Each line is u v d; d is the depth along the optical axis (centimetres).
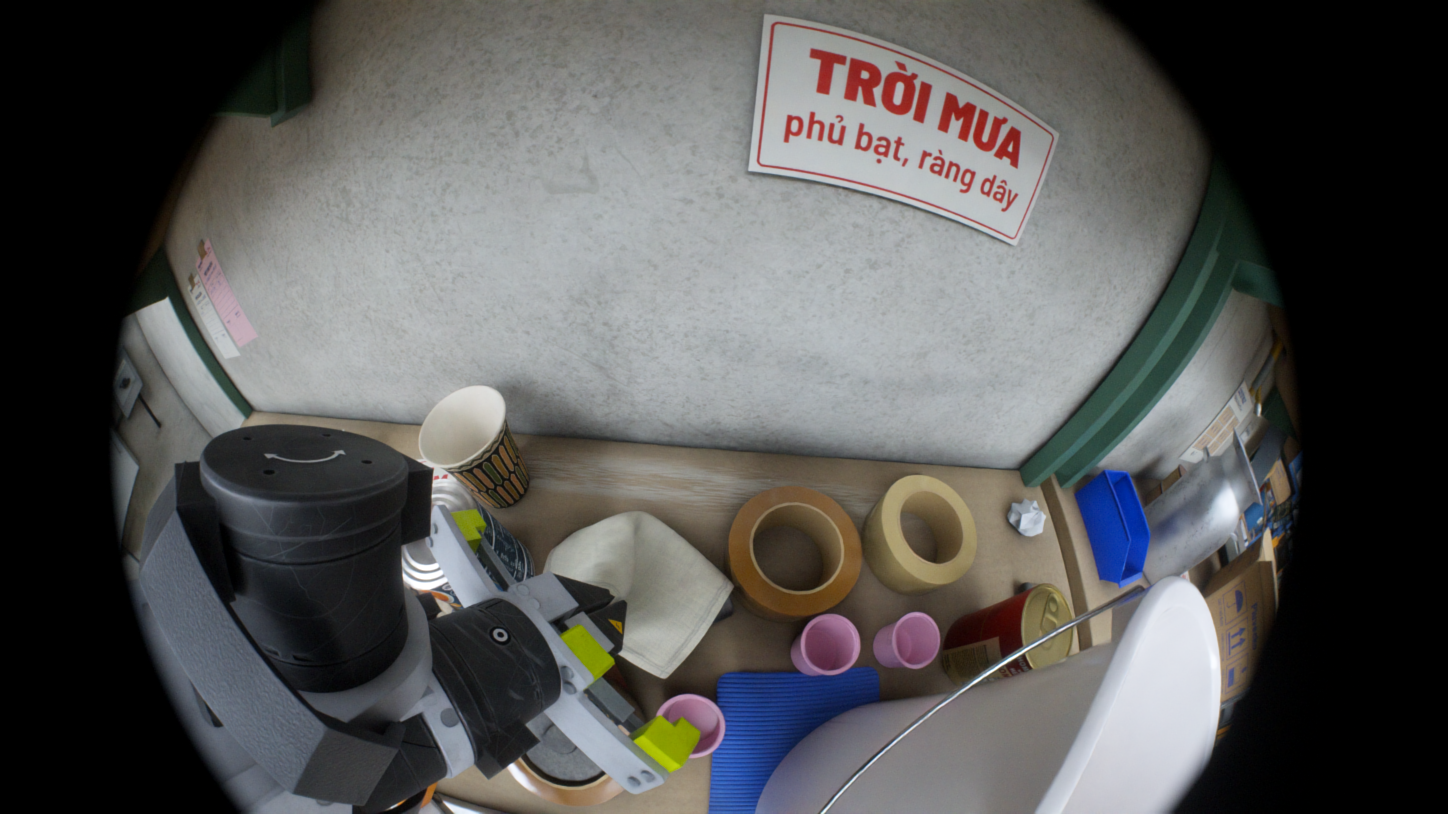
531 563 30.4
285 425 5.1
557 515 34.1
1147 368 17.8
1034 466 36.6
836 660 26.2
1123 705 7.0
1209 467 15.6
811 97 12.9
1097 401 25.5
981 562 32.2
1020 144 11.2
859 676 25.8
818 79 11.9
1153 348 16.0
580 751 17.8
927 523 35.0
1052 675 7.7
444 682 7.4
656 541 30.6
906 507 35.0
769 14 9.0
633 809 18.6
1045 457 34.6
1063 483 37.6
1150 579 25.8
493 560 15.8
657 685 25.6
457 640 9.2
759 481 37.6
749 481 37.5
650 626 24.7
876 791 9.3
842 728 19.2
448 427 29.2
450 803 14.6
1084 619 7.1
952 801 5.6
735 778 20.7
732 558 27.8
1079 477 35.5
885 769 10.5
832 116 13.6
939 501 32.2
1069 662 7.6
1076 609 29.0
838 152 15.4
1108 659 5.1
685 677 26.1
